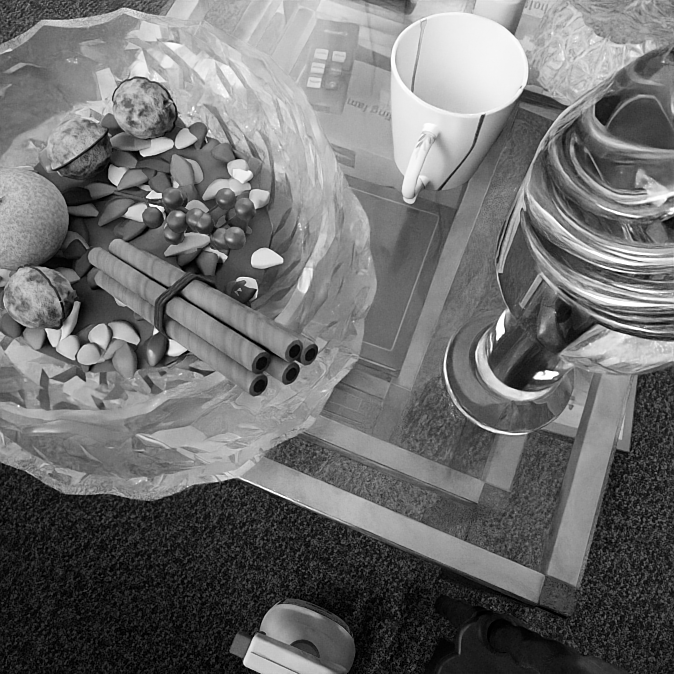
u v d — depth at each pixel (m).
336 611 0.746
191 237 0.356
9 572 0.759
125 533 0.775
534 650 0.377
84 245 0.358
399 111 0.401
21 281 0.313
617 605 0.749
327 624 0.636
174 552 0.768
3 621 0.741
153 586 0.755
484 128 0.387
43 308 0.314
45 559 0.764
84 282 0.354
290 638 0.581
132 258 0.317
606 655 0.731
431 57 0.431
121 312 0.348
